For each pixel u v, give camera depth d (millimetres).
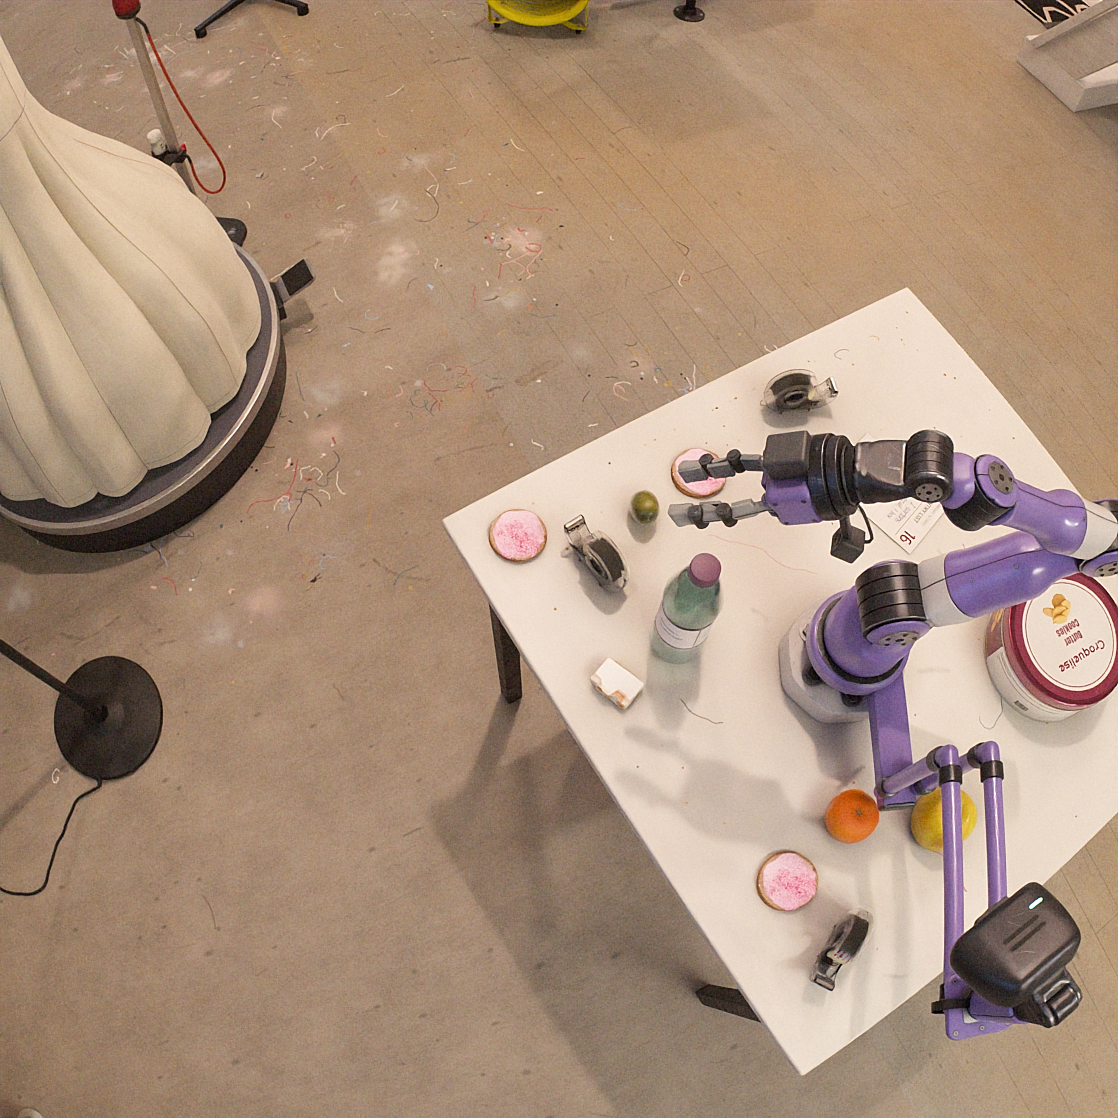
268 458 2035
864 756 1062
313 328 2182
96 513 1787
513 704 1833
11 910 1594
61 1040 1492
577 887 1693
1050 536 723
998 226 2435
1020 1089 1513
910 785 959
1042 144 2631
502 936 1650
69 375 1497
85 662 1825
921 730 1076
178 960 1589
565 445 2068
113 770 1719
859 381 1276
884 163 2509
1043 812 1034
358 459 2039
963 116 2650
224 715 1798
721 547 1165
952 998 650
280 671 1840
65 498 1732
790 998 946
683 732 1070
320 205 2354
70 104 2590
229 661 1844
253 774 1753
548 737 1809
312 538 1960
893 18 2882
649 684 1092
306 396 2103
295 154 2442
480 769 1779
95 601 1882
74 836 1673
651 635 1116
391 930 1644
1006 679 1070
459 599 1917
